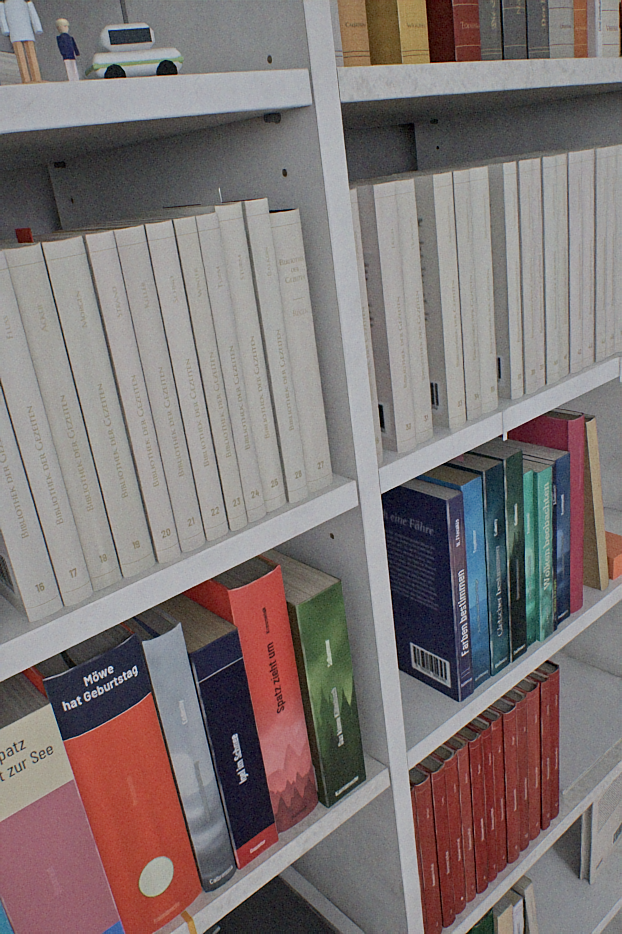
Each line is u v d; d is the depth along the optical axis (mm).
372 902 724
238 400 457
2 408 371
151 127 438
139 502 432
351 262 479
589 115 832
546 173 601
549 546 715
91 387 397
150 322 409
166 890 504
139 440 420
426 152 1014
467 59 520
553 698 791
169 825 495
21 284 365
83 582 417
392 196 501
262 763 536
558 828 846
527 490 681
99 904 468
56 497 396
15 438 384
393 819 642
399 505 652
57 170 713
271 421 480
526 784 790
